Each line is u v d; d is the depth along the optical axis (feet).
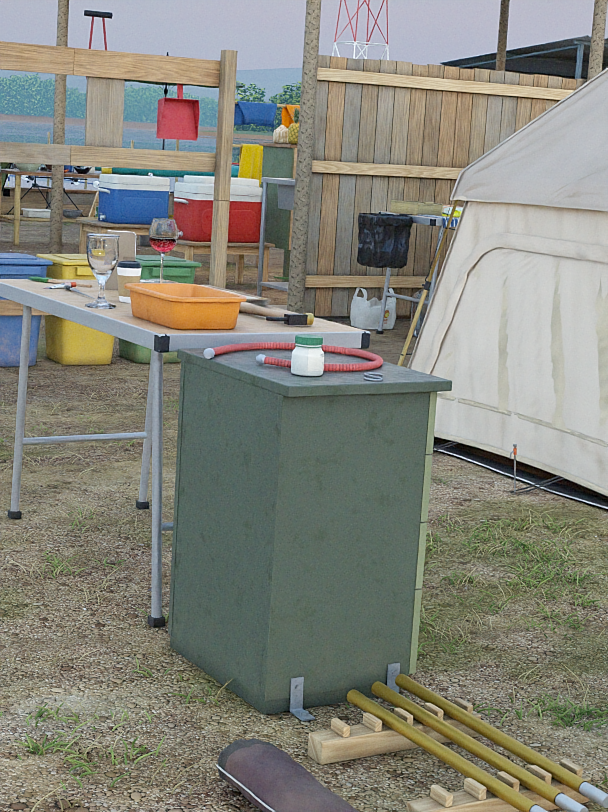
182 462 11.320
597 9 34.915
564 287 18.611
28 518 15.132
